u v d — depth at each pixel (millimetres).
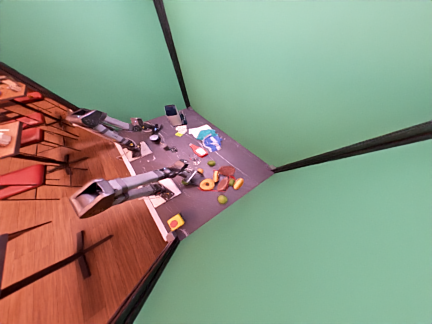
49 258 1024
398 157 209
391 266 94
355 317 81
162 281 277
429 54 172
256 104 485
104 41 511
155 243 1094
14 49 418
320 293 103
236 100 561
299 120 392
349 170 262
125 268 990
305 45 261
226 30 370
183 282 228
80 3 409
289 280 126
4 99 1416
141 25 528
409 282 82
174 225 485
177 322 155
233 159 776
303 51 270
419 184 142
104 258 1027
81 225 1176
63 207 1276
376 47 199
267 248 186
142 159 770
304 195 272
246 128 660
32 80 495
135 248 1070
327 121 331
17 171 1064
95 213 271
